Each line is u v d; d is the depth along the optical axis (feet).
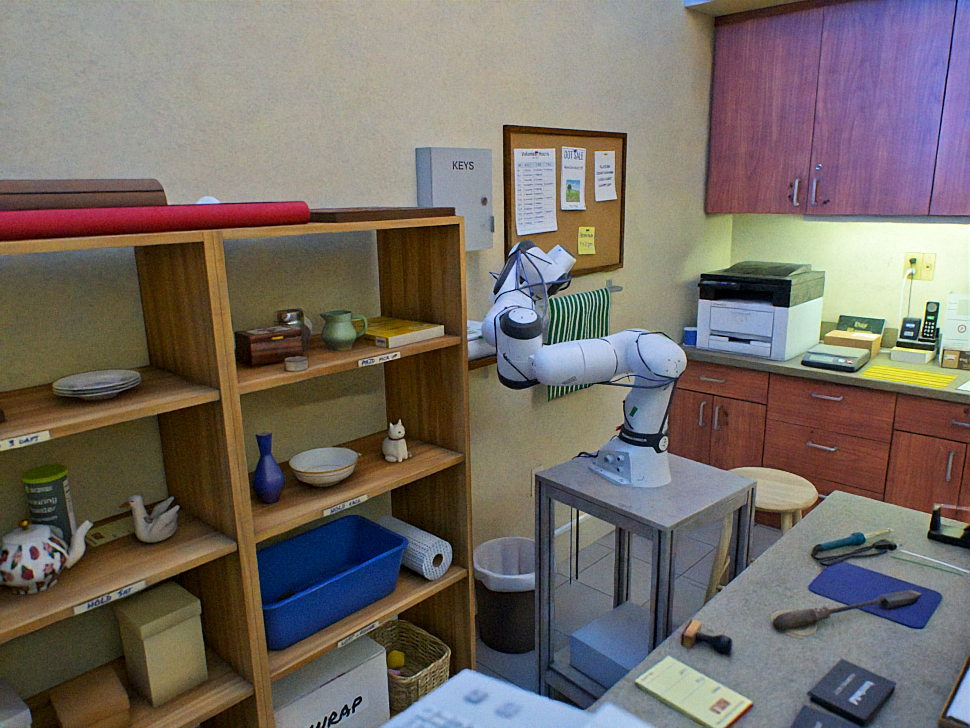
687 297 11.077
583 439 9.618
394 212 5.302
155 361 5.155
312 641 5.554
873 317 10.585
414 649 7.159
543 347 5.892
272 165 5.757
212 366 4.529
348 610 5.845
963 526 5.081
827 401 9.359
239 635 5.065
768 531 10.358
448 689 2.282
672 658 3.688
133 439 5.304
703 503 5.714
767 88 9.955
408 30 6.506
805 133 9.729
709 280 10.326
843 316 10.786
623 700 3.435
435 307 6.162
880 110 9.067
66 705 4.557
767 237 11.428
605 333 9.053
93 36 4.703
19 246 3.605
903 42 8.759
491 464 8.317
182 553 4.651
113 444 5.206
